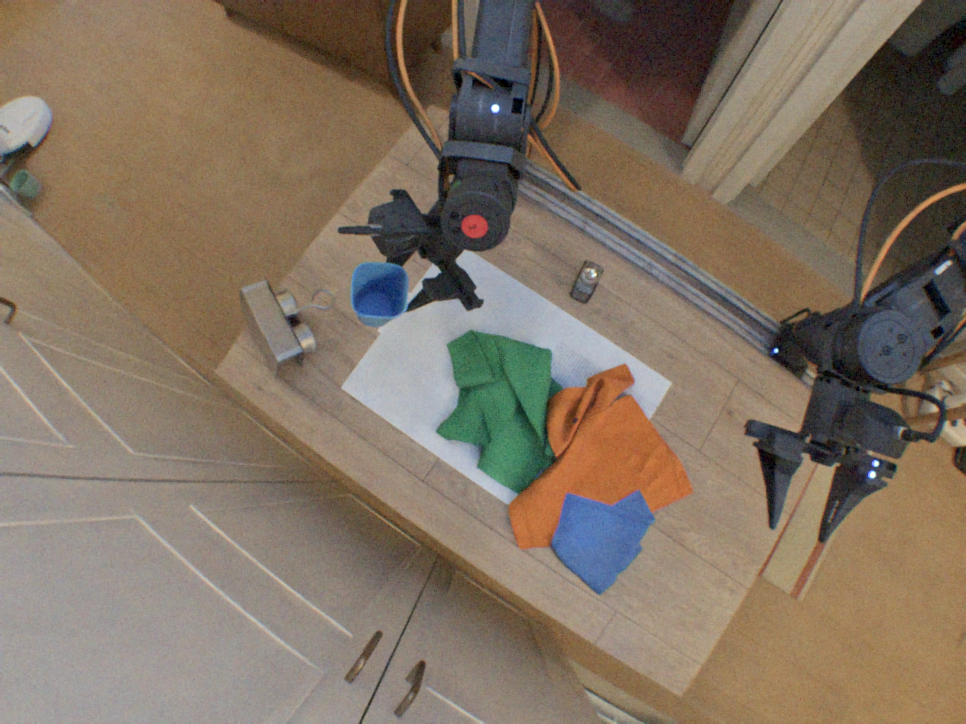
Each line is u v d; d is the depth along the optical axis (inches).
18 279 35.33
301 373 32.53
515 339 33.05
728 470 31.49
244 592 20.18
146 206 69.69
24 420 18.40
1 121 69.89
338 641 21.79
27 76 75.88
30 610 10.33
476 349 31.80
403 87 73.61
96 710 9.24
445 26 68.30
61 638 10.36
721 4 78.71
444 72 74.22
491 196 18.04
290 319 33.24
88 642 10.98
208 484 29.20
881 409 15.59
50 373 25.07
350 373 32.56
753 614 59.10
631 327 33.29
